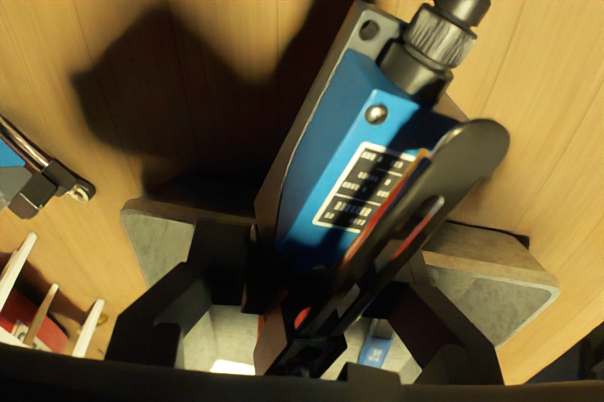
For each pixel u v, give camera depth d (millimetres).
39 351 71
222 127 226
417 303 105
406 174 74
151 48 195
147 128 236
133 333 83
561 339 346
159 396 68
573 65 165
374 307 114
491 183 224
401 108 81
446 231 240
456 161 71
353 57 87
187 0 174
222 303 113
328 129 90
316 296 94
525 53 166
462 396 77
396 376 78
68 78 217
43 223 340
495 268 214
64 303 474
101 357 622
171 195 234
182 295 93
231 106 214
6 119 249
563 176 211
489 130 67
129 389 68
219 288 108
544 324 330
